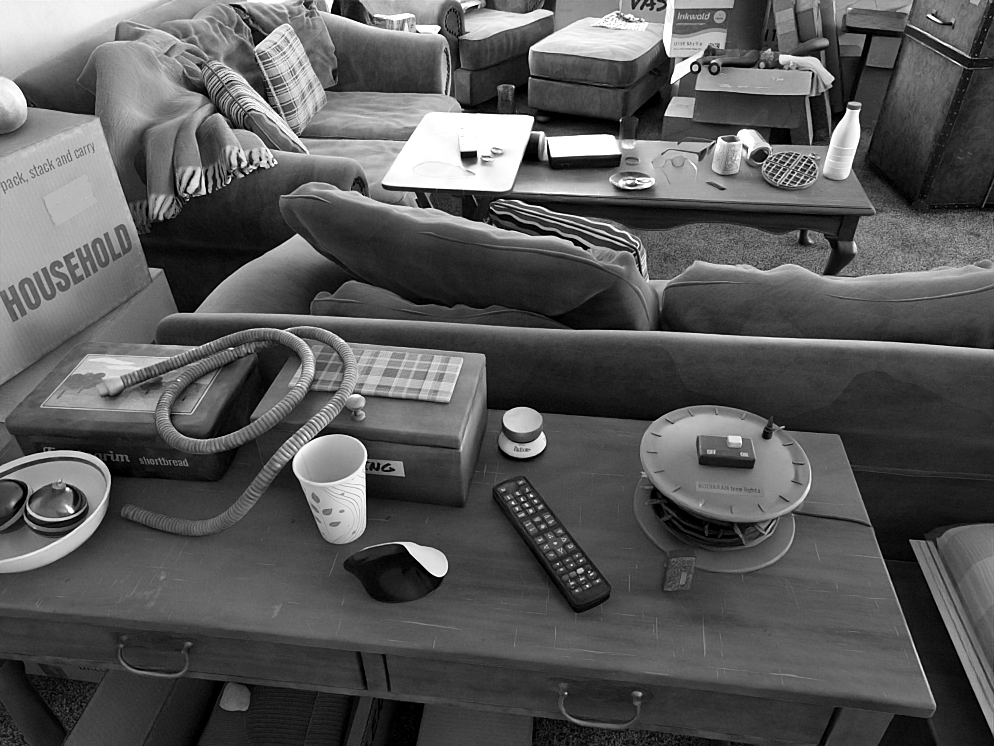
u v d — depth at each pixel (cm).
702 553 84.4
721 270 122.4
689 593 80.9
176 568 84.8
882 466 115.5
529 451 96.4
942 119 301.4
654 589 81.4
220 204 214.2
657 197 249.6
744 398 106.2
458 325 110.8
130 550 87.0
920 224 314.6
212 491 94.2
